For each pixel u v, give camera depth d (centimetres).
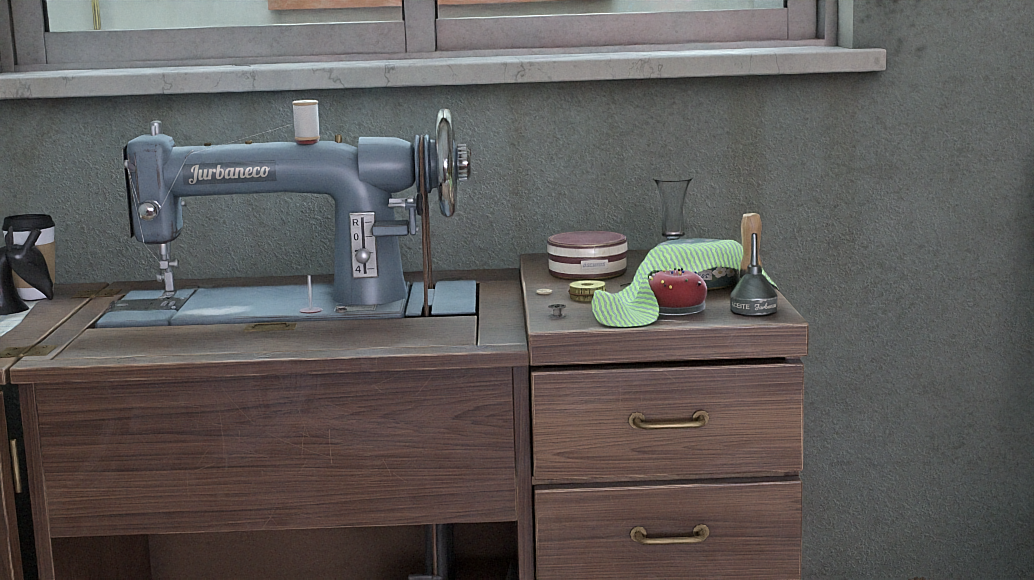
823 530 216.7
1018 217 206.9
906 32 201.0
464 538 209.0
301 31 209.1
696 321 159.6
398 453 162.0
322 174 176.3
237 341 165.3
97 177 203.3
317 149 176.8
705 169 204.6
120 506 162.7
